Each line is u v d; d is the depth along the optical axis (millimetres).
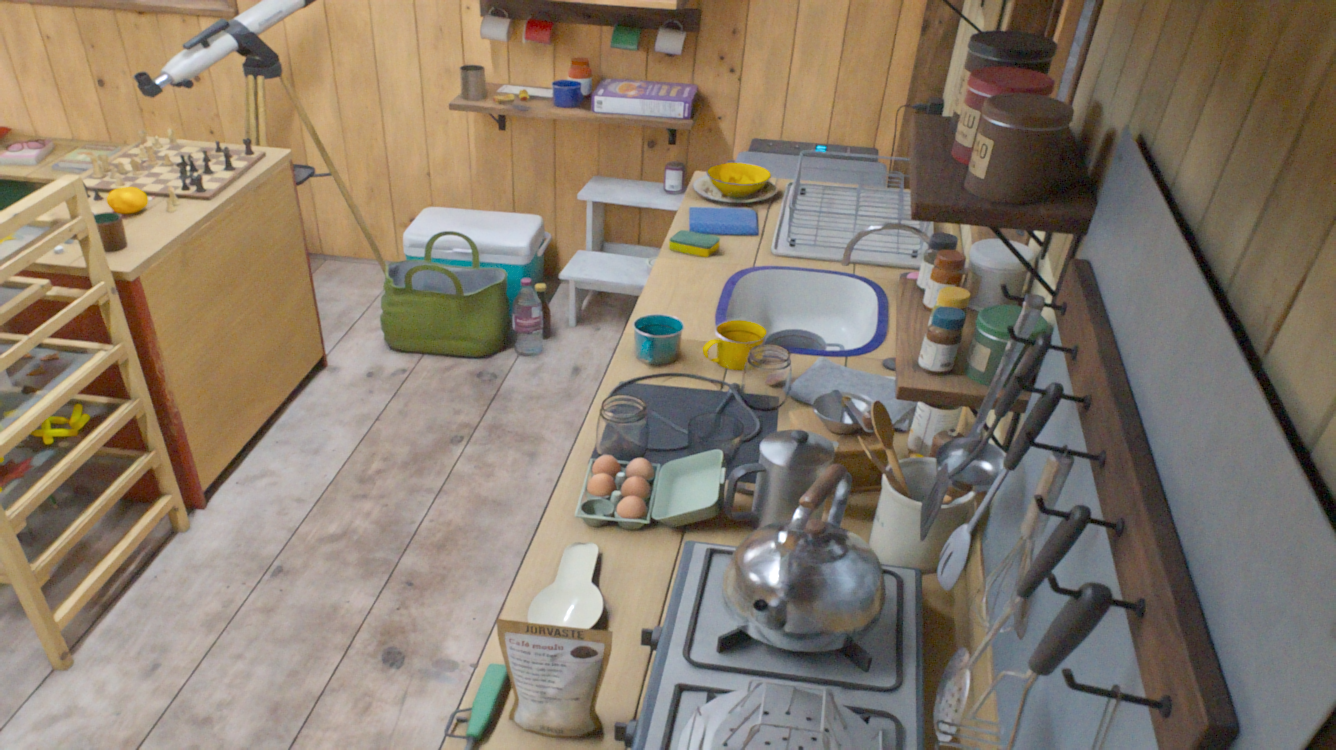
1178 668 743
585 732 1378
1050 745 1088
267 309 3164
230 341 2987
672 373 2101
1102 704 953
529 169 3949
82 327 2638
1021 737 1202
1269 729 648
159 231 2673
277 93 3911
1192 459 839
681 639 1448
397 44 3726
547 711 1336
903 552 1632
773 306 2542
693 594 1520
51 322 2261
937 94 3521
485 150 3927
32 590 2340
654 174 3885
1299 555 647
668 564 1657
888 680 1400
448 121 3878
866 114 3630
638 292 3754
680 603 1507
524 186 3996
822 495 1309
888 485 1597
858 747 1255
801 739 1259
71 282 2554
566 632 1278
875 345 2221
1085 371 1103
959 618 1580
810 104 3637
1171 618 770
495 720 1399
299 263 3315
